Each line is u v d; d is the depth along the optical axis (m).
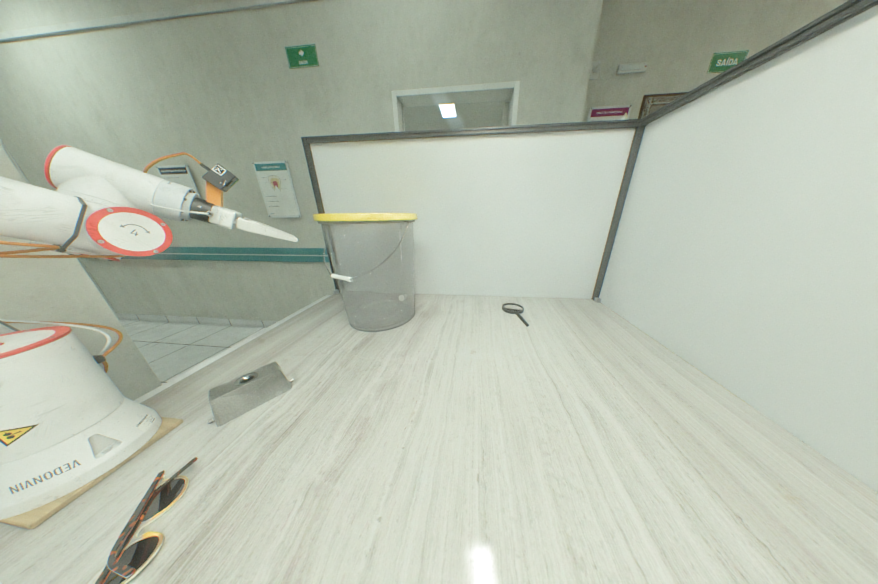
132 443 0.330
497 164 0.788
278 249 1.964
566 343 0.617
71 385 0.286
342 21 1.354
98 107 1.716
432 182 0.834
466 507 0.273
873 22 0.295
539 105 1.396
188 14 1.415
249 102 1.580
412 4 1.289
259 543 0.244
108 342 0.362
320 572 0.224
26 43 1.605
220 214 0.440
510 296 0.975
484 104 3.425
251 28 1.419
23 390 0.255
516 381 0.478
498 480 0.300
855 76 0.308
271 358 0.563
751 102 0.424
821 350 0.331
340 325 0.730
